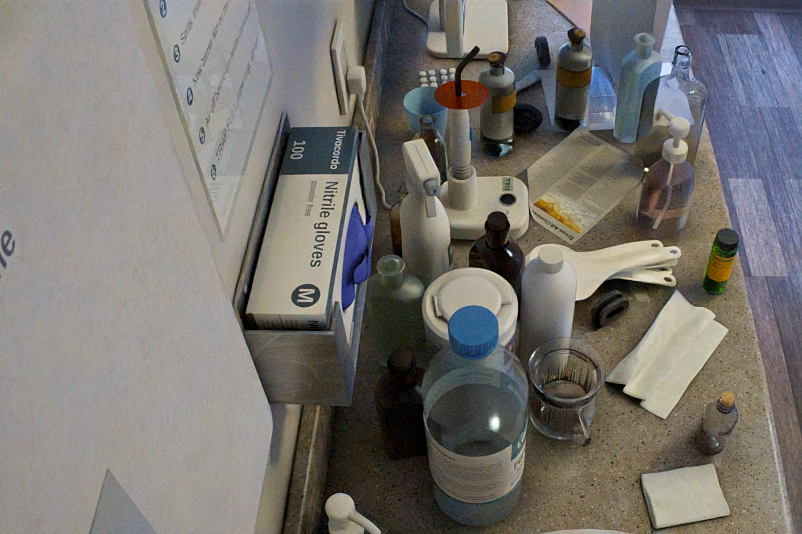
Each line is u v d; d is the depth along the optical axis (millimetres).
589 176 1295
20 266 200
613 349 1085
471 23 1565
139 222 273
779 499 927
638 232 1214
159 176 289
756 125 2698
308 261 753
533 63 1493
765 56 2941
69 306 226
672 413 1016
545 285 942
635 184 1277
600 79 1451
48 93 212
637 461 978
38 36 208
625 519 932
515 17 1593
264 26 797
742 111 2748
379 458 1008
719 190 1258
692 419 1008
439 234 1025
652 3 1242
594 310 1098
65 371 223
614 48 1382
